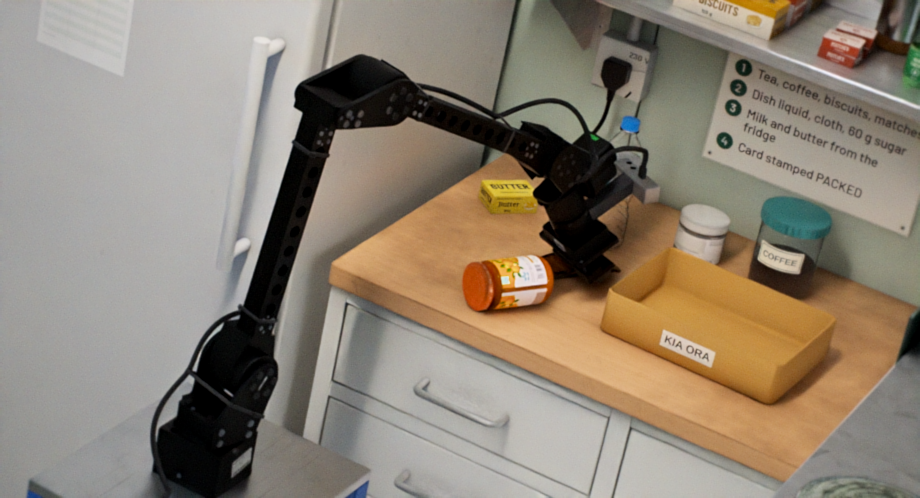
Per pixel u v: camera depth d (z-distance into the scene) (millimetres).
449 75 3799
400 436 3631
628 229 3847
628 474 3467
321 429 3696
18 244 3706
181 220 3548
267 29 3375
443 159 3901
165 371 3651
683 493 3435
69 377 3742
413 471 3640
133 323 3650
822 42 3496
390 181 3753
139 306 3635
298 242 3186
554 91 3981
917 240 3770
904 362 1824
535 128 3453
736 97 3827
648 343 3506
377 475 3673
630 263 3746
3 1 3573
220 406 3283
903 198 3751
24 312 3743
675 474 3431
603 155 3528
